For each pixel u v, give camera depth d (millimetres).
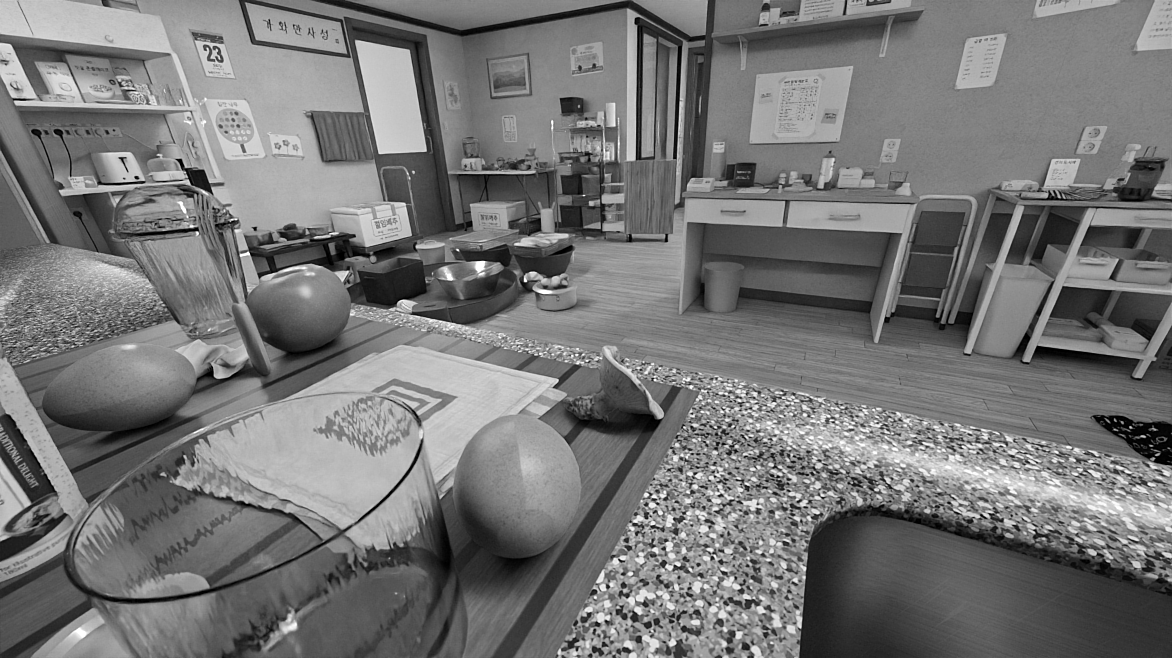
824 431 290
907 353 2214
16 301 611
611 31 4497
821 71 2364
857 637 276
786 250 2759
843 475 253
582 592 191
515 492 178
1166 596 198
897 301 2622
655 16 4848
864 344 2322
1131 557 199
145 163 3026
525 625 179
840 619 273
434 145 5280
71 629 173
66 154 2710
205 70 3246
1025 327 2051
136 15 2624
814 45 2346
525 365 385
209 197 322
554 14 4642
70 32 2416
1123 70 1902
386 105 4709
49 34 2355
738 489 245
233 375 386
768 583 194
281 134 3761
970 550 229
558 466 192
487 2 4189
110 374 285
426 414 312
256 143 3611
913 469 255
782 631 175
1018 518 221
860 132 2397
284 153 3804
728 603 186
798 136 2521
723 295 2738
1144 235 2030
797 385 1969
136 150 2976
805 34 2346
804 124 2487
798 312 2762
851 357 2194
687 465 264
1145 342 1886
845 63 2316
